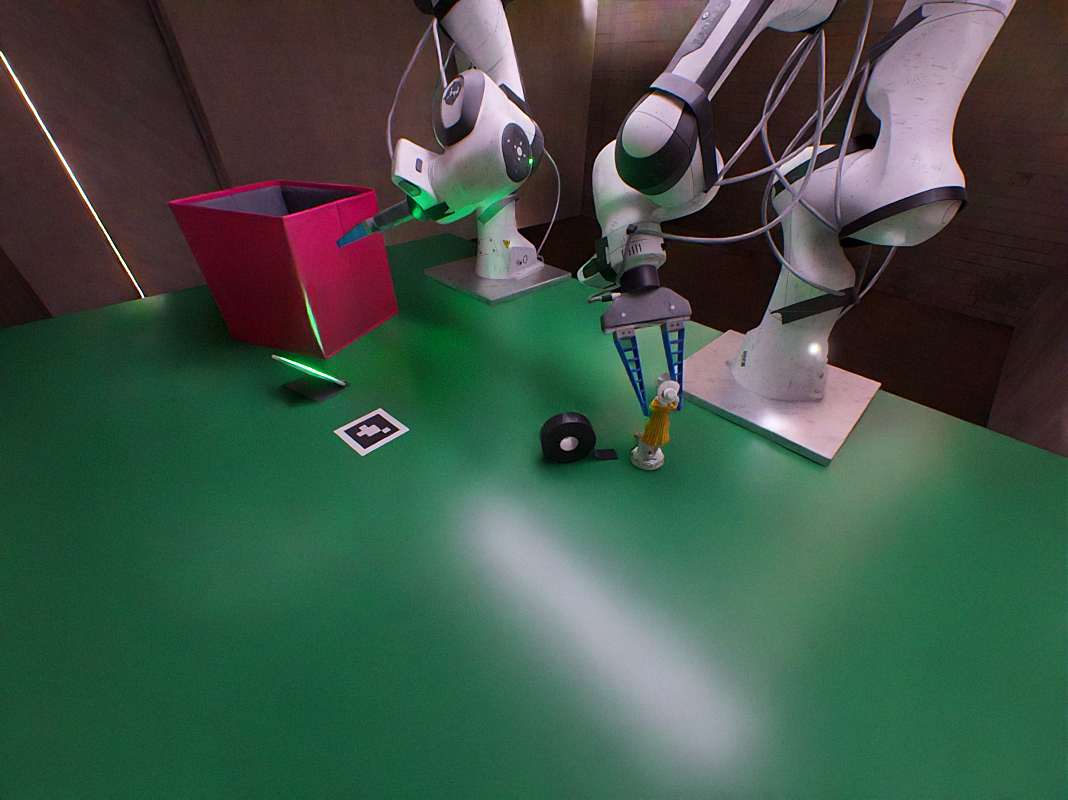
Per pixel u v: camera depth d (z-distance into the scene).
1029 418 1.697
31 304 2.366
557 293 1.201
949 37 0.482
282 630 0.449
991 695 0.417
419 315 1.065
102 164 2.682
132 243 2.951
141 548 0.522
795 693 0.414
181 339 0.938
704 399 0.775
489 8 0.641
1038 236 2.935
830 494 0.623
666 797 0.351
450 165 0.602
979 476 0.661
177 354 0.887
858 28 3.125
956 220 3.188
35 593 0.473
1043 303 2.779
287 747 0.370
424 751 0.371
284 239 0.730
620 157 0.501
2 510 0.561
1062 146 2.703
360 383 0.819
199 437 0.685
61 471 0.619
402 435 0.702
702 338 1.006
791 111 3.614
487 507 0.587
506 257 1.194
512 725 0.388
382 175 3.692
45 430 0.689
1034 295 3.066
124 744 0.368
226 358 0.879
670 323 0.616
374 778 0.355
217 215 0.745
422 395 0.793
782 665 0.435
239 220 0.736
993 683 0.425
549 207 5.205
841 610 0.483
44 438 0.673
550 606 0.478
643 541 0.550
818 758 0.374
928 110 0.513
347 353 0.908
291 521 0.560
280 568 0.506
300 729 0.381
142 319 1.010
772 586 0.504
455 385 0.822
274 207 0.972
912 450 0.706
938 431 0.748
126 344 0.915
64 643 0.432
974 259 3.208
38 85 2.376
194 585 0.486
